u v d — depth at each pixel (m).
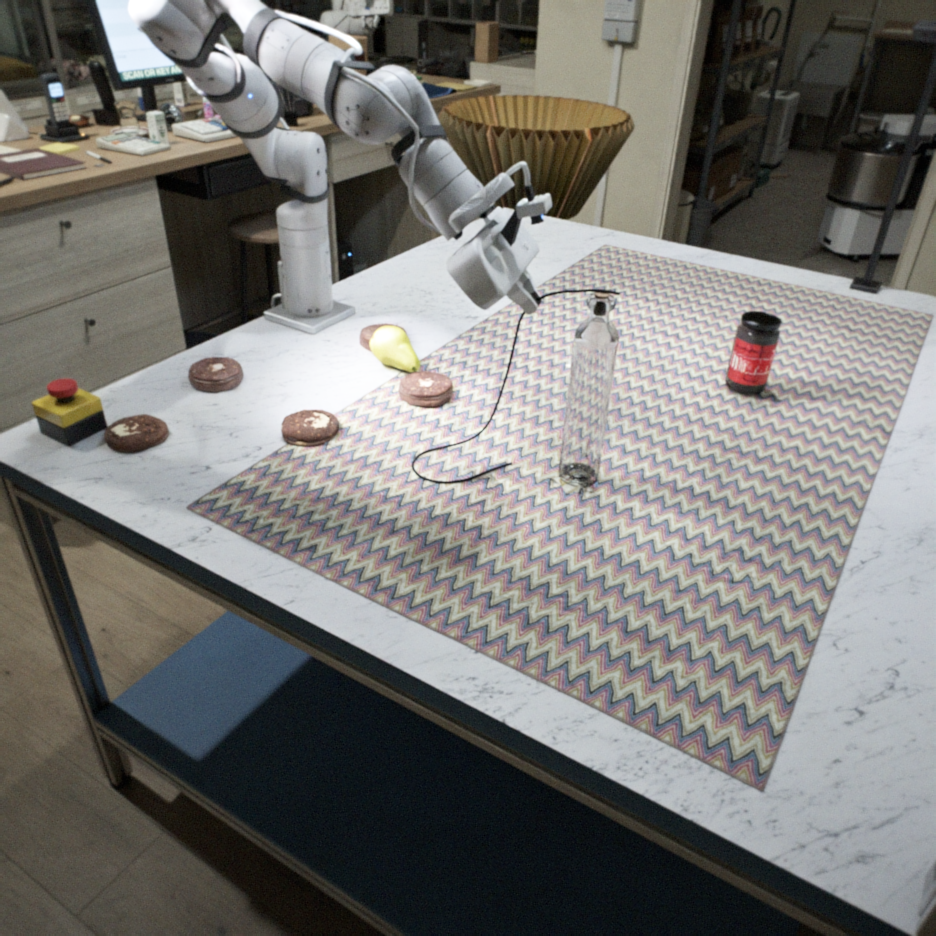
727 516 1.087
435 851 1.280
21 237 1.913
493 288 0.928
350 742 1.446
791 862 0.680
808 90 6.541
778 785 0.742
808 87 6.867
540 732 0.783
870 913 0.647
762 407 1.346
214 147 2.286
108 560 2.182
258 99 1.188
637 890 1.238
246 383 1.358
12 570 2.136
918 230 3.091
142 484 1.105
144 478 1.117
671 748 0.772
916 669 0.868
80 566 2.158
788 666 0.864
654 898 1.229
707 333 1.594
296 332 1.535
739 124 4.988
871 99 6.688
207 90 1.127
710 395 1.376
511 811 1.342
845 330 1.630
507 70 3.873
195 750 1.421
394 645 0.872
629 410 1.322
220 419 1.256
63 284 2.043
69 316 2.085
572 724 0.792
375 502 1.086
